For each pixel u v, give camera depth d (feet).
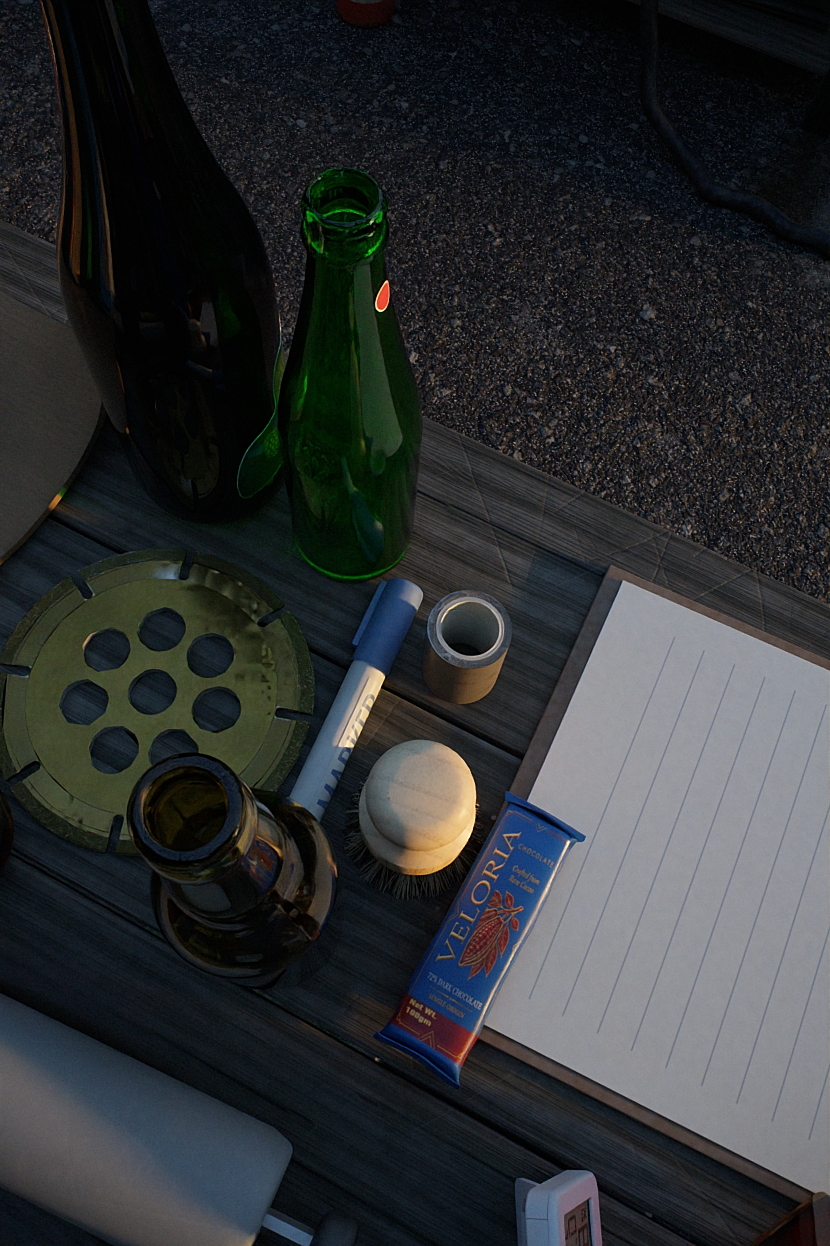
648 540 1.663
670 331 5.250
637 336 5.229
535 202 5.547
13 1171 1.137
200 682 1.521
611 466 4.924
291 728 1.503
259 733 1.495
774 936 1.413
